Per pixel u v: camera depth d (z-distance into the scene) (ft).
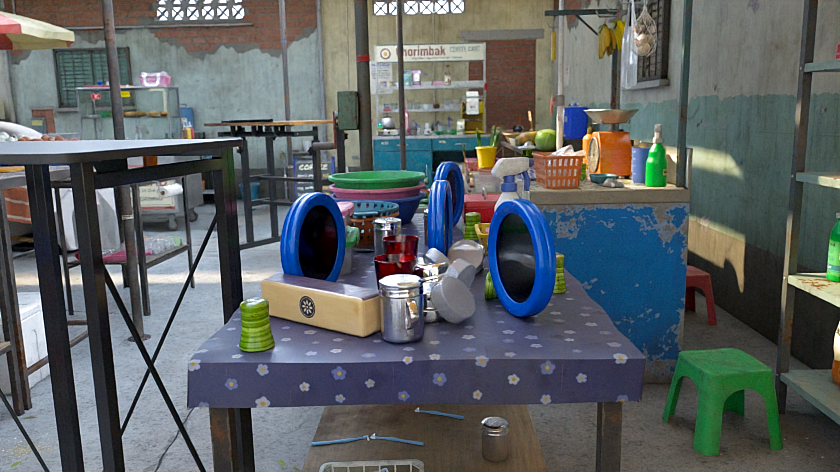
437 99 29.331
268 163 17.908
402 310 3.315
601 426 3.271
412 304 3.281
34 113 23.786
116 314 12.810
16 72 29.448
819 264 9.198
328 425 6.291
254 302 3.291
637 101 17.186
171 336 11.447
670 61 14.775
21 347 8.510
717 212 12.465
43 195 4.824
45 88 29.547
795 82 9.727
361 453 5.758
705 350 7.838
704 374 7.231
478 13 28.668
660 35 15.240
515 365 3.150
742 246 11.486
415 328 3.355
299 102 29.459
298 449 7.475
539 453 5.694
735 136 11.672
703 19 12.955
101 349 3.315
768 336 10.645
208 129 29.737
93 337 3.314
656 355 8.964
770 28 10.414
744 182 11.366
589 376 3.142
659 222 8.649
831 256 7.436
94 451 7.527
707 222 12.928
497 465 5.515
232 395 3.190
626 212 8.633
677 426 7.825
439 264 4.089
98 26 29.031
